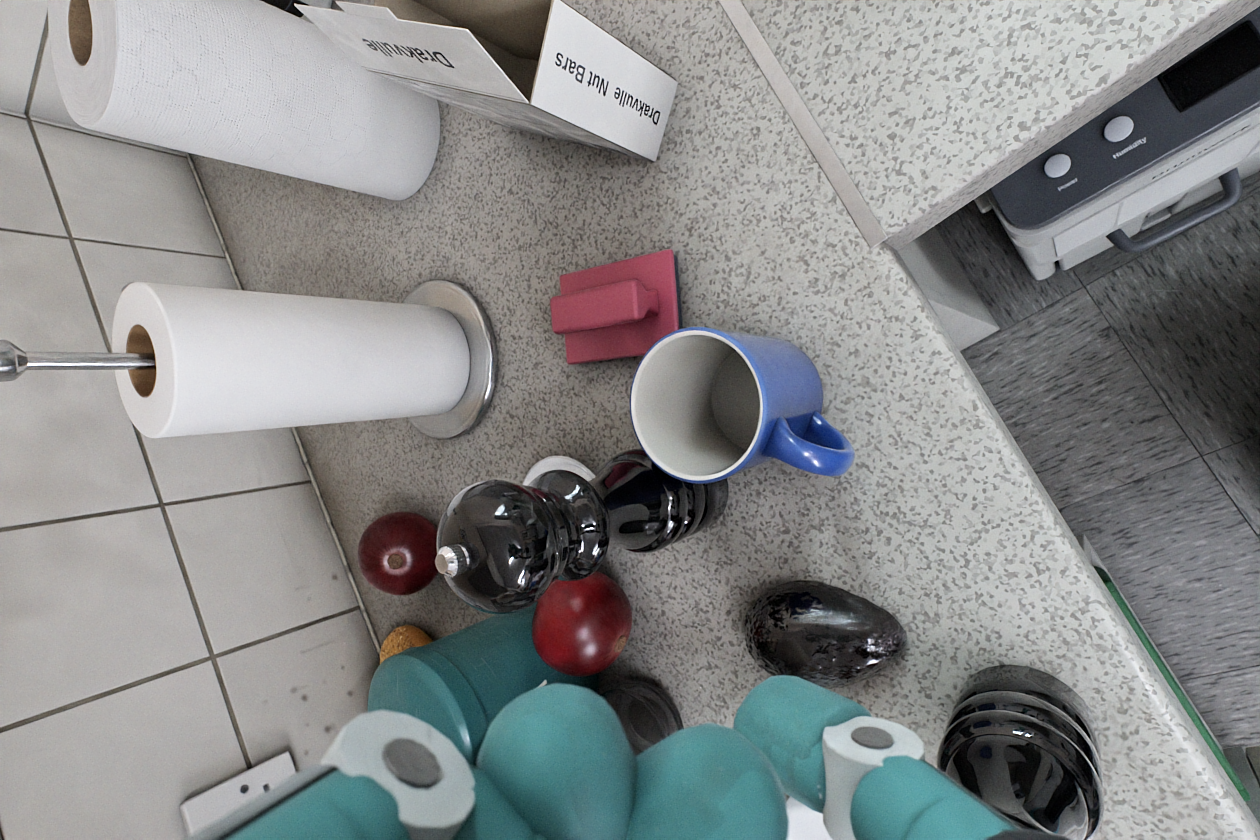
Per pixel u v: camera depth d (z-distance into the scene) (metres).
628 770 0.085
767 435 0.321
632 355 0.451
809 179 0.381
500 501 0.286
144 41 0.381
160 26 0.385
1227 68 0.561
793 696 0.122
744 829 0.079
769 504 0.418
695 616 0.460
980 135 0.329
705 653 0.459
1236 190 0.777
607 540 0.328
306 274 0.696
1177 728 0.311
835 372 0.385
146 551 0.584
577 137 0.427
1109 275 1.014
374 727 0.077
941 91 0.337
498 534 0.280
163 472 0.624
